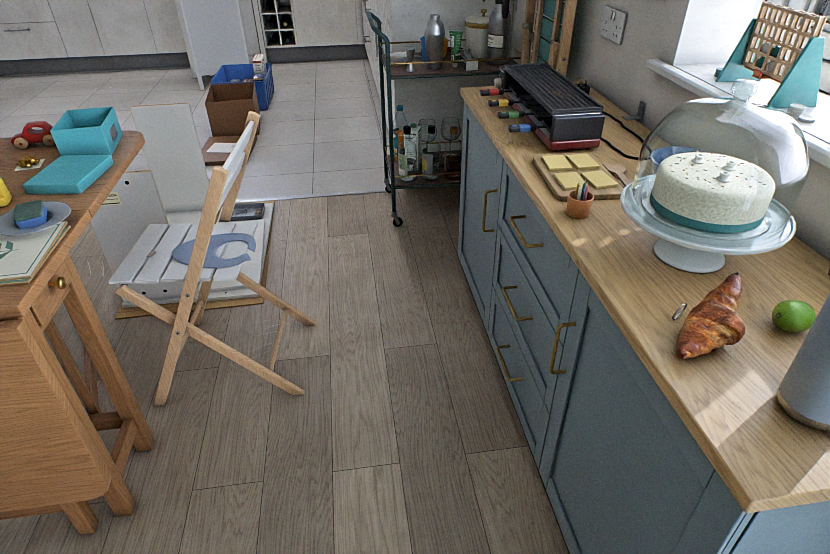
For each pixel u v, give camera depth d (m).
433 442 1.607
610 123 1.523
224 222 1.761
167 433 1.642
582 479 1.109
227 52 4.402
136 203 1.910
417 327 2.029
